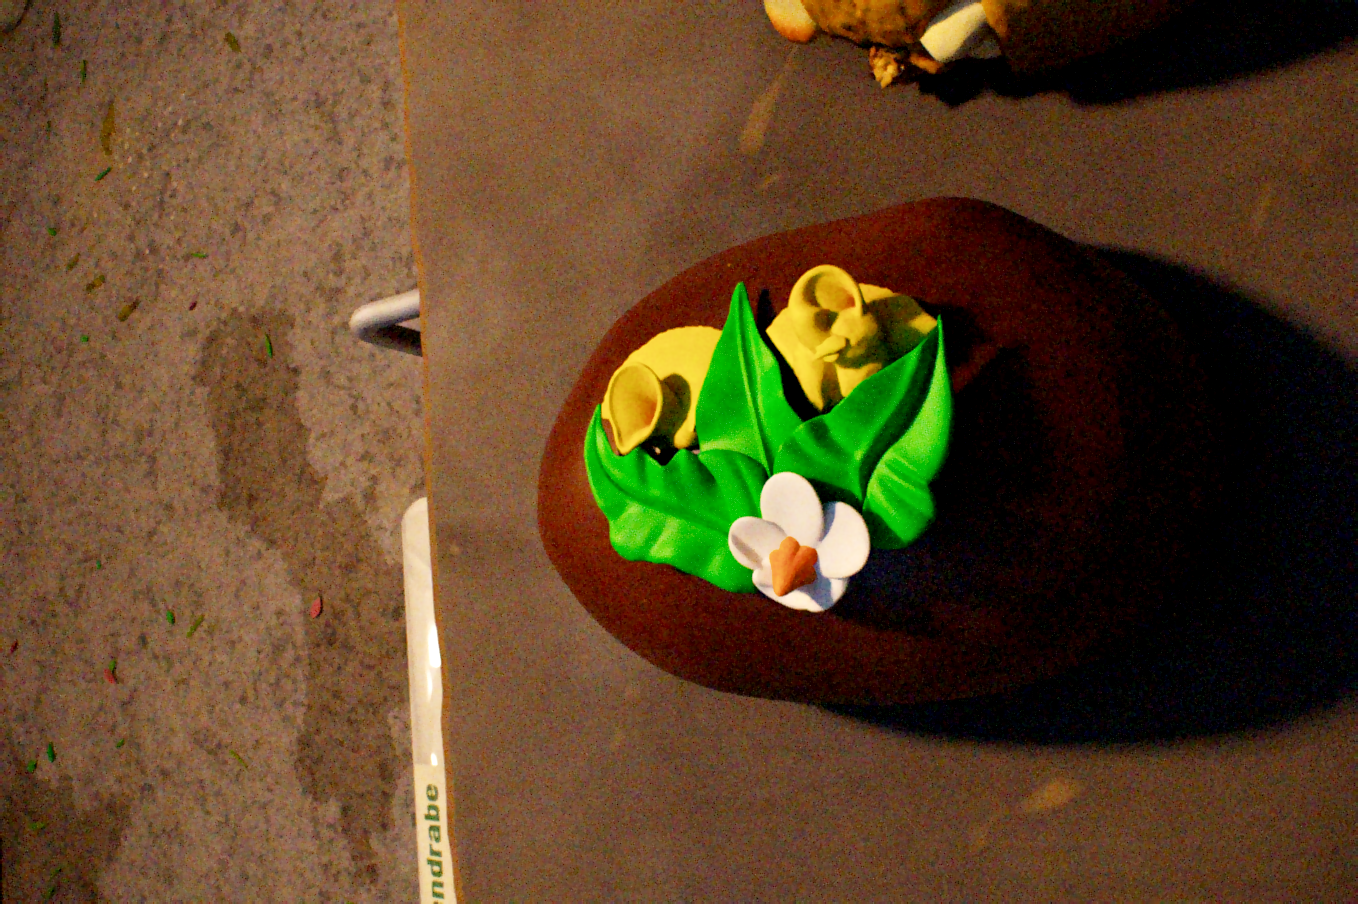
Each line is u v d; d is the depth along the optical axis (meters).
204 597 1.362
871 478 0.131
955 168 0.177
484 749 0.207
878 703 0.154
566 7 0.218
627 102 0.208
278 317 1.357
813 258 0.147
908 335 0.132
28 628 1.519
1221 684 0.151
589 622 0.199
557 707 0.200
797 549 0.133
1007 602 0.132
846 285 0.131
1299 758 0.146
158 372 1.451
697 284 0.156
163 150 1.499
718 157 0.198
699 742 0.186
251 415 1.360
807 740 0.178
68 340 1.550
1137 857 0.154
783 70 0.193
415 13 0.237
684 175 0.200
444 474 0.219
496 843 0.203
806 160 0.189
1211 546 0.154
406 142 0.234
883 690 0.147
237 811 1.296
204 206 1.445
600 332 0.205
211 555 1.365
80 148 1.587
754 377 0.138
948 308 0.135
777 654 0.146
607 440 0.145
